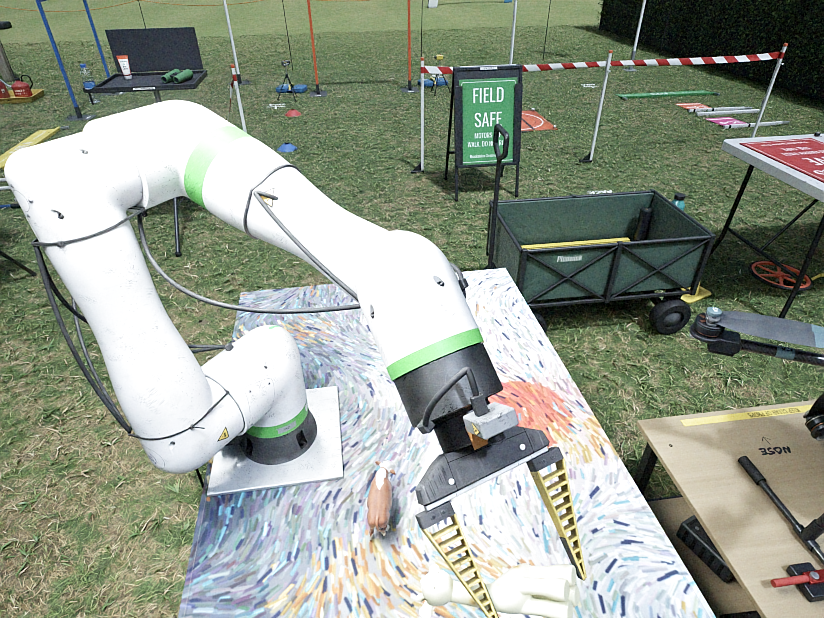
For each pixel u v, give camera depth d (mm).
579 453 1049
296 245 693
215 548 894
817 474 1340
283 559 877
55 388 2360
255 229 708
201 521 936
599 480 997
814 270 3109
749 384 2327
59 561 1697
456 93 3689
